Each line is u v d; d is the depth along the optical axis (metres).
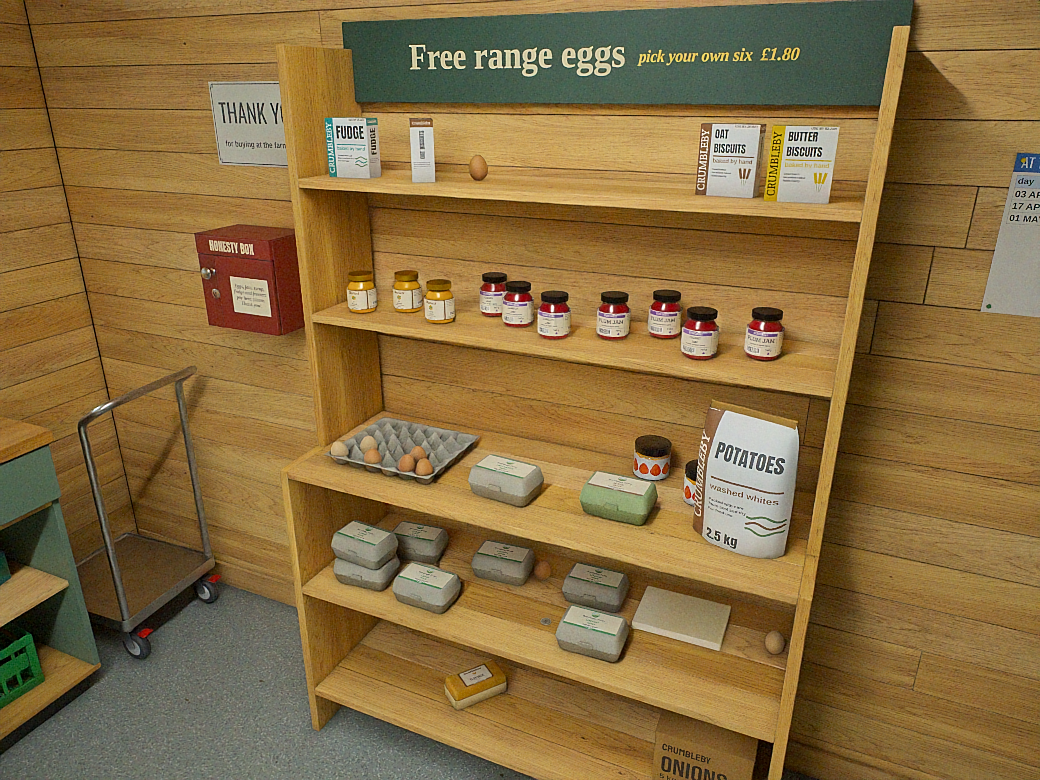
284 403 2.406
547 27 1.635
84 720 2.222
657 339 1.672
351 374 2.054
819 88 1.461
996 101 1.387
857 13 1.396
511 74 1.703
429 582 1.898
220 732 2.180
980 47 1.370
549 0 1.655
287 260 2.070
